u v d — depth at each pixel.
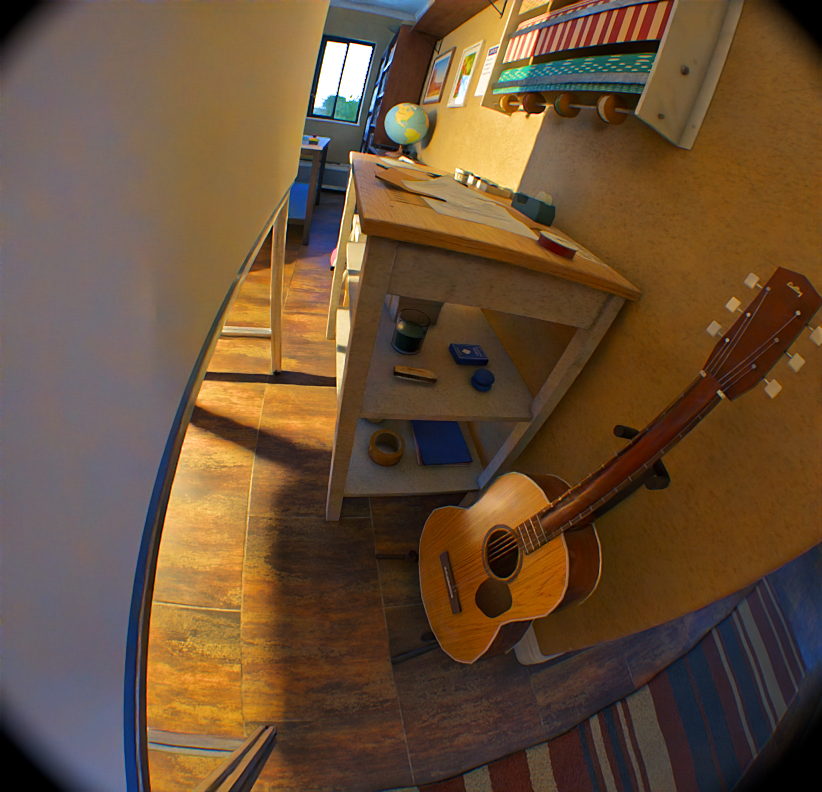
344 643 0.724
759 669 0.667
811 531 0.218
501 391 0.824
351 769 0.470
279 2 0.207
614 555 0.564
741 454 0.349
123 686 0.083
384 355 0.815
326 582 0.842
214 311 0.292
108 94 0.068
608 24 0.387
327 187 4.017
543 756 0.527
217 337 0.363
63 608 0.065
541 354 0.875
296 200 2.709
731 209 0.347
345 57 3.008
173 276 0.183
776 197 0.265
